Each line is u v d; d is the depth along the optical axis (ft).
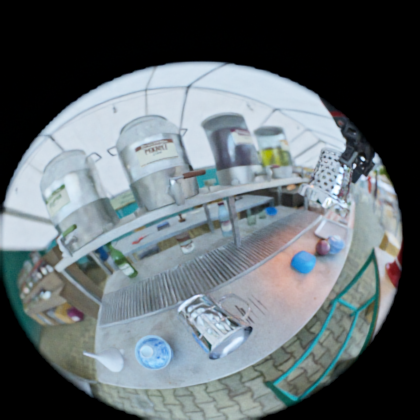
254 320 0.833
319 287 0.799
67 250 0.652
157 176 0.963
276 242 1.572
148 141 0.726
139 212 1.112
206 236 2.491
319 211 2.251
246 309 0.962
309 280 0.935
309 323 1.742
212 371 0.478
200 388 0.996
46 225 4.292
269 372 1.026
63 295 2.161
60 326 2.205
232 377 1.209
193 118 3.636
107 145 3.154
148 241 2.454
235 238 1.671
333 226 1.470
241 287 1.214
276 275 1.189
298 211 2.284
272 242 1.601
